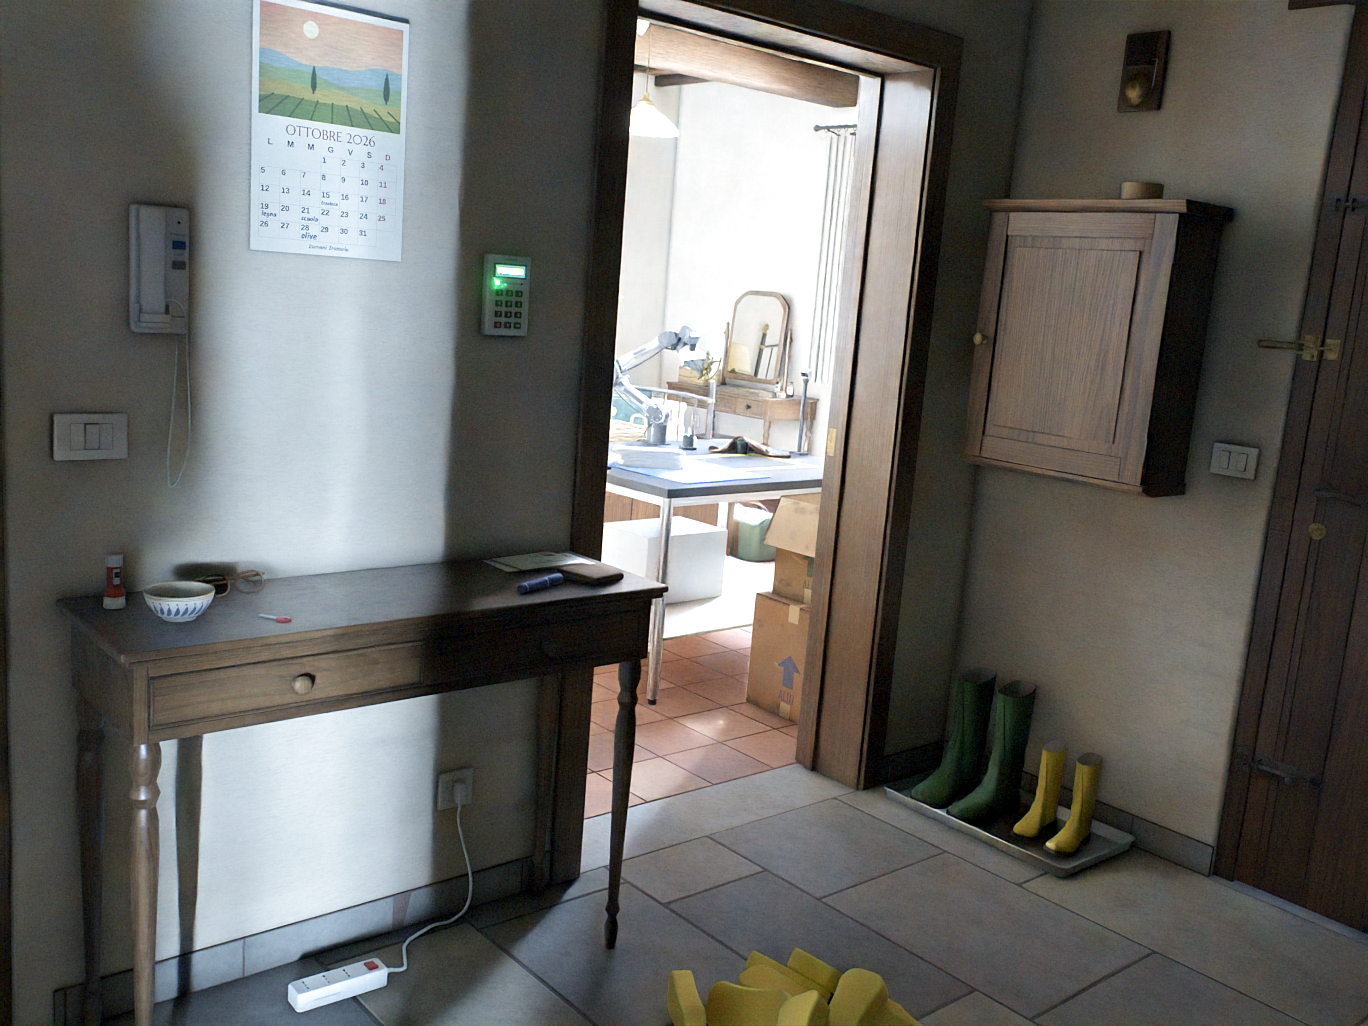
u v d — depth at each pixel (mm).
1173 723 3397
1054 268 3341
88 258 2104
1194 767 3359
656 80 9059
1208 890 3267
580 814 3025
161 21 2110
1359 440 3009
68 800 2248
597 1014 2500
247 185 2251
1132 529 3454
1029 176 3634
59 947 2287
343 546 2505
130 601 2184
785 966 2732
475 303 2596
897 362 3524
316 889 2610
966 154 3525
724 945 2803
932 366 3602
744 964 2727
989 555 3815
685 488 4245
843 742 3765
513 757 2881
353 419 2468
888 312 3538
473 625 2335
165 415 2233
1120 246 3200
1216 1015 2676
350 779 2614
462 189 2529
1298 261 3079
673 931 2842
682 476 4472
